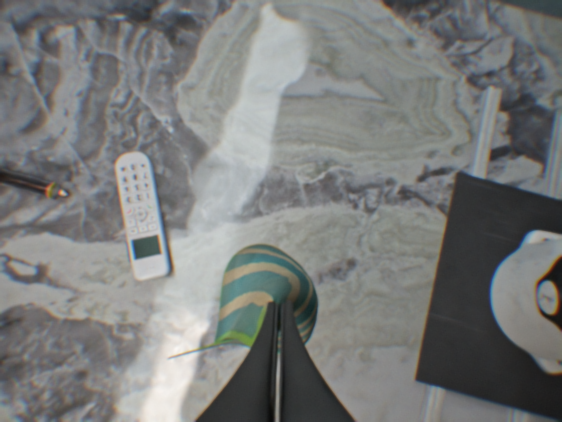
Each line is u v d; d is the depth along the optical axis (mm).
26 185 657
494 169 717
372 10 764
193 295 659
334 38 750
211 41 740
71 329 642
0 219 668
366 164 709
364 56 746
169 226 677
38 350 635
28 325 641
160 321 649
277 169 702
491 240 667
